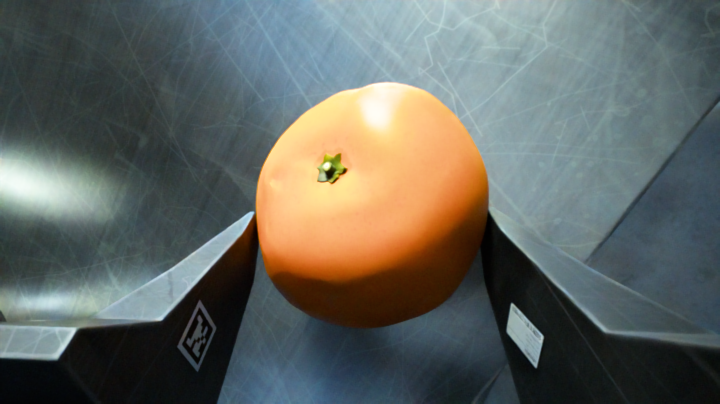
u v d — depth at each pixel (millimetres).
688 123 106
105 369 67
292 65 155
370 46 141
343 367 153
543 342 87
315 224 101
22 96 229
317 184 104
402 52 137
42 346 59
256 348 170
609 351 67
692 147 148
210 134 174
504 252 101
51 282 228
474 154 101
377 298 101
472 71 128
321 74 150
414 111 97
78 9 205
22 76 228
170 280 94
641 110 110
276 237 110
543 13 119
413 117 96
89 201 210
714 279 147
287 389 165
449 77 131
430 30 133
